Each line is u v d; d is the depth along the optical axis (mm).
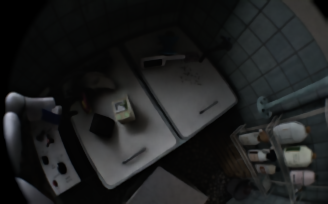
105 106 536
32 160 454
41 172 488
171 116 597
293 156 415
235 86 700
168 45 587
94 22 391
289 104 437
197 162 1205
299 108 393
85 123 494
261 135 579
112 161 489
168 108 602
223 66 691
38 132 361
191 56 694
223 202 1155
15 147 71
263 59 449
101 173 462
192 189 584
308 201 414
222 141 1053
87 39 450
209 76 699
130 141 529
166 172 578
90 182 912
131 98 573
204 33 646
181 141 592
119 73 586
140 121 560
